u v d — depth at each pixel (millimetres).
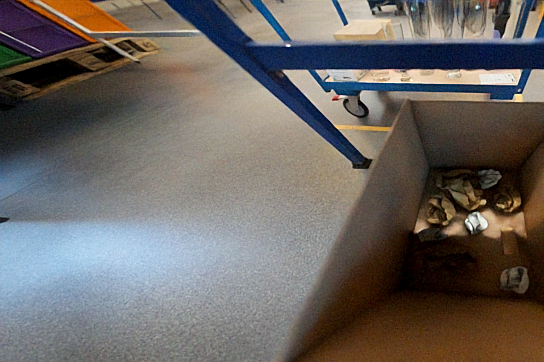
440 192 556
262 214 591
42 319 437
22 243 554
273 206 608
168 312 439
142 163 748
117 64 1370
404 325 235
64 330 423
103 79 1250
